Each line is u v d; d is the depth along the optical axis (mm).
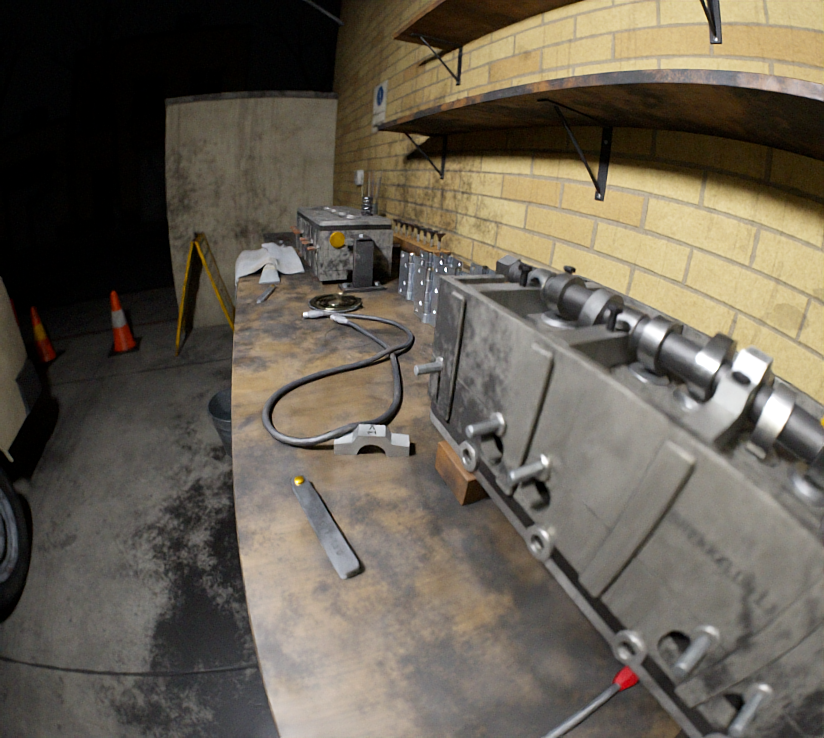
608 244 627
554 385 181
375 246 779
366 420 370
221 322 2705
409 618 189
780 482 108
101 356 2082
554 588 208
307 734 115
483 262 1026
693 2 282
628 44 440
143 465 1301
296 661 154
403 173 1433
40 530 826
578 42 538
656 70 269
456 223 1125
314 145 2403
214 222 2350
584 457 165
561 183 704
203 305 2580
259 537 231
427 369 285
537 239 810
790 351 328
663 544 120
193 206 2225
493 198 933
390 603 198
